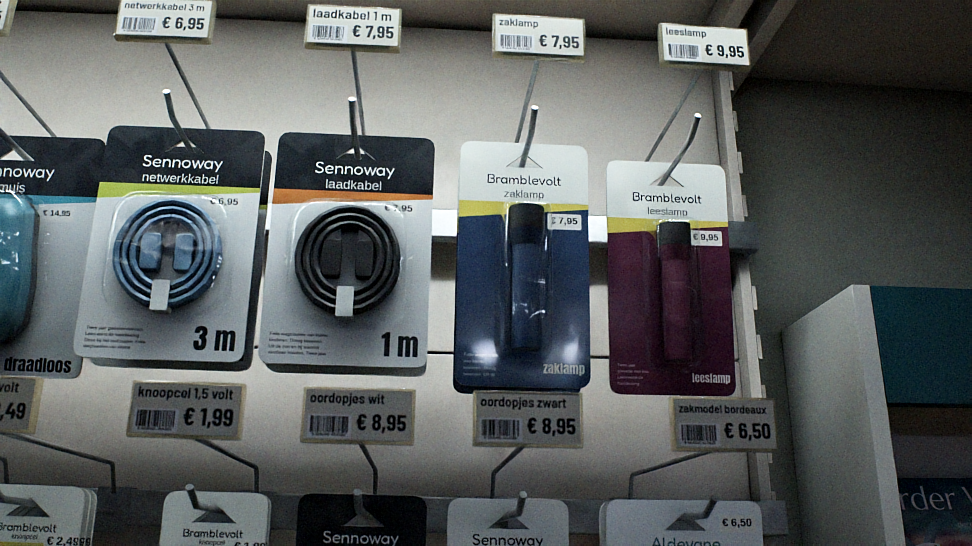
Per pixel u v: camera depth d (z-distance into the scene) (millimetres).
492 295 624
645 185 678
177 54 891
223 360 585
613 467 778
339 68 900
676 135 904
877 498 699
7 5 560
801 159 987
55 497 541
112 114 861
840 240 955
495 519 581
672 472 781
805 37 941
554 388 647
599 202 870
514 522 712
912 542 807
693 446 495
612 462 780
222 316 594
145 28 563
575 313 625
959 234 970
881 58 976
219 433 477
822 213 965
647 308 654
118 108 864
